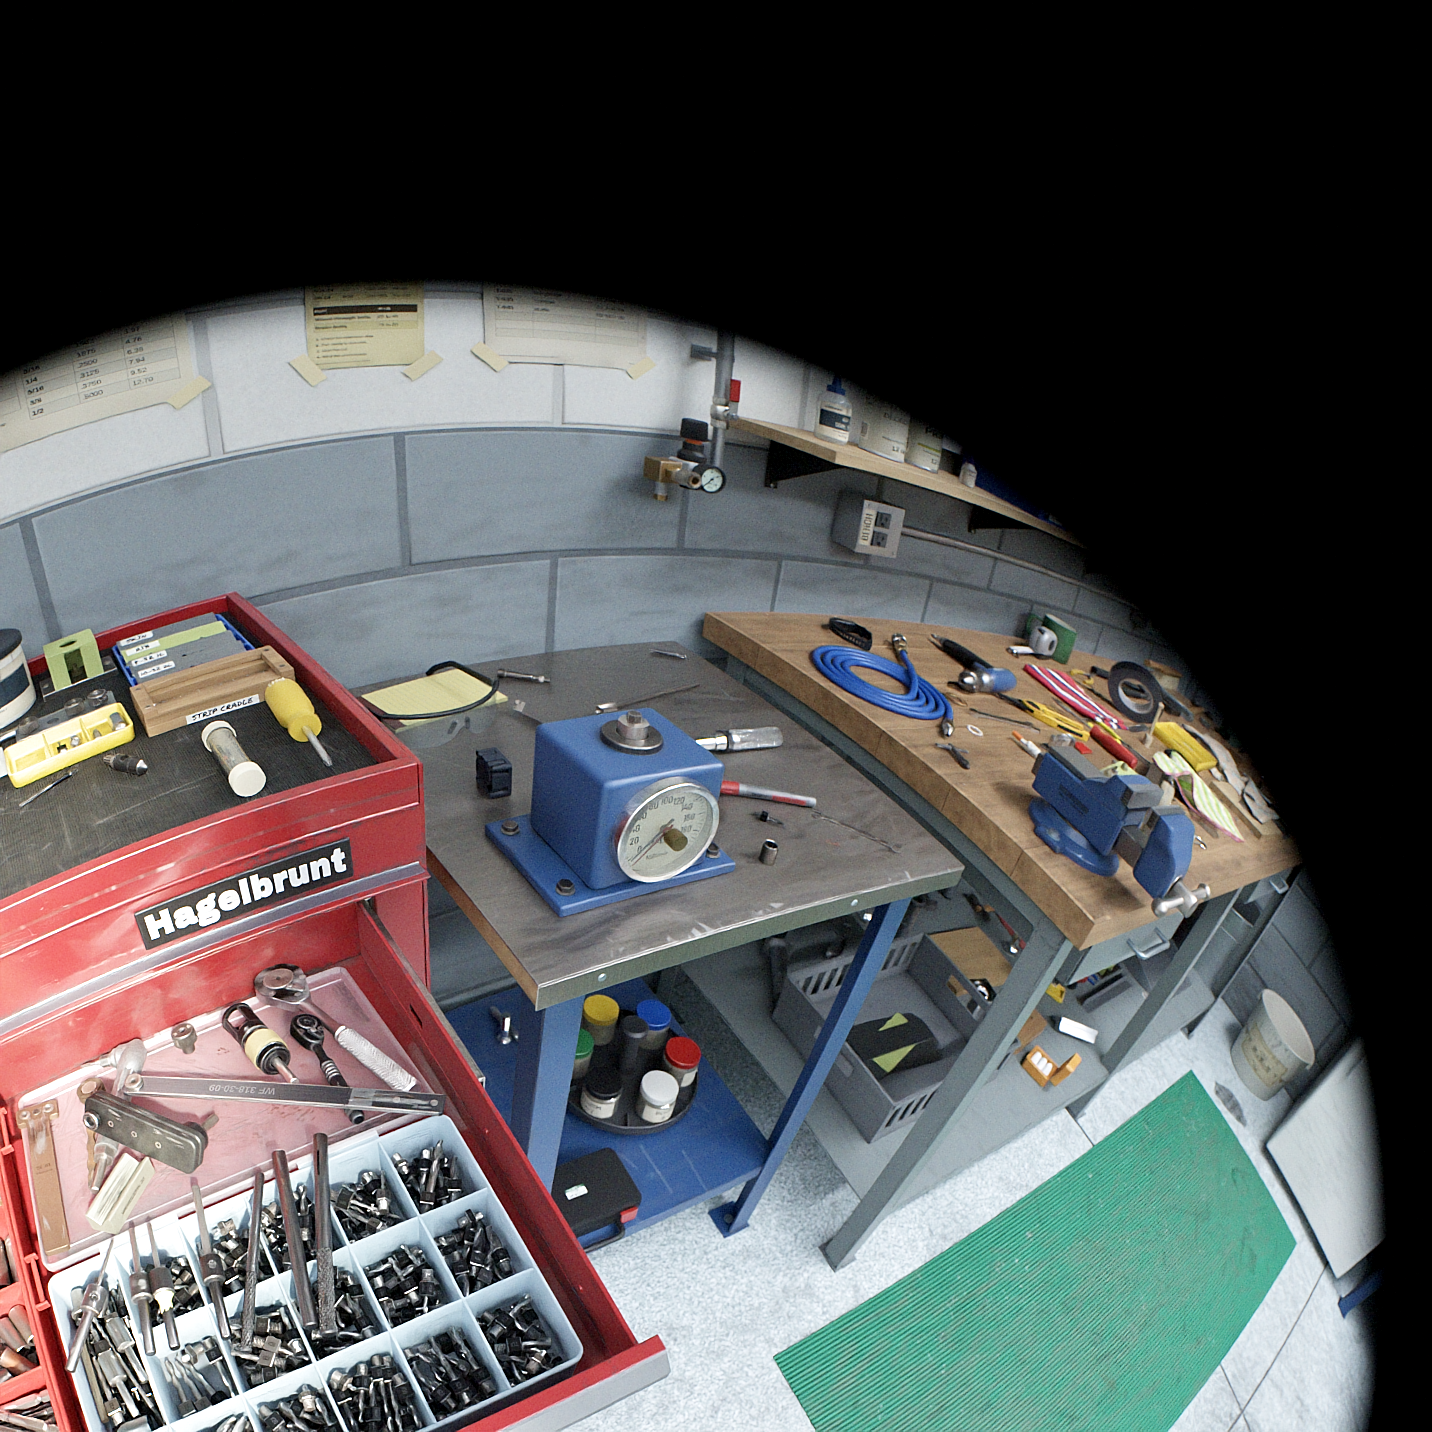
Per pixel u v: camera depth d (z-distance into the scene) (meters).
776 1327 1.423
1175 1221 1.474
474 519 0.744
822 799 0.790
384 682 0.906
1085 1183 1.526
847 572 0.924
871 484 0.760
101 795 0.548
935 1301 1.423
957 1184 1.539
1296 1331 1.319
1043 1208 1.501
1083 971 0.866
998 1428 1.305
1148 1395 1.298
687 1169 1.312
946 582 0.962
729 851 0.738
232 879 0.529
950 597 0.995
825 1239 1.495
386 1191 0.516
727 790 0.774
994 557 0.907
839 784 0.807
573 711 0.863
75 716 0.597
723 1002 1.518
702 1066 1.401
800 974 1.401
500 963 1.484
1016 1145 1.579
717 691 0.903
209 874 0.521
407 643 0.882
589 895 0.689
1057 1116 1.614
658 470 0.677
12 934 0.484
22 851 0.524
